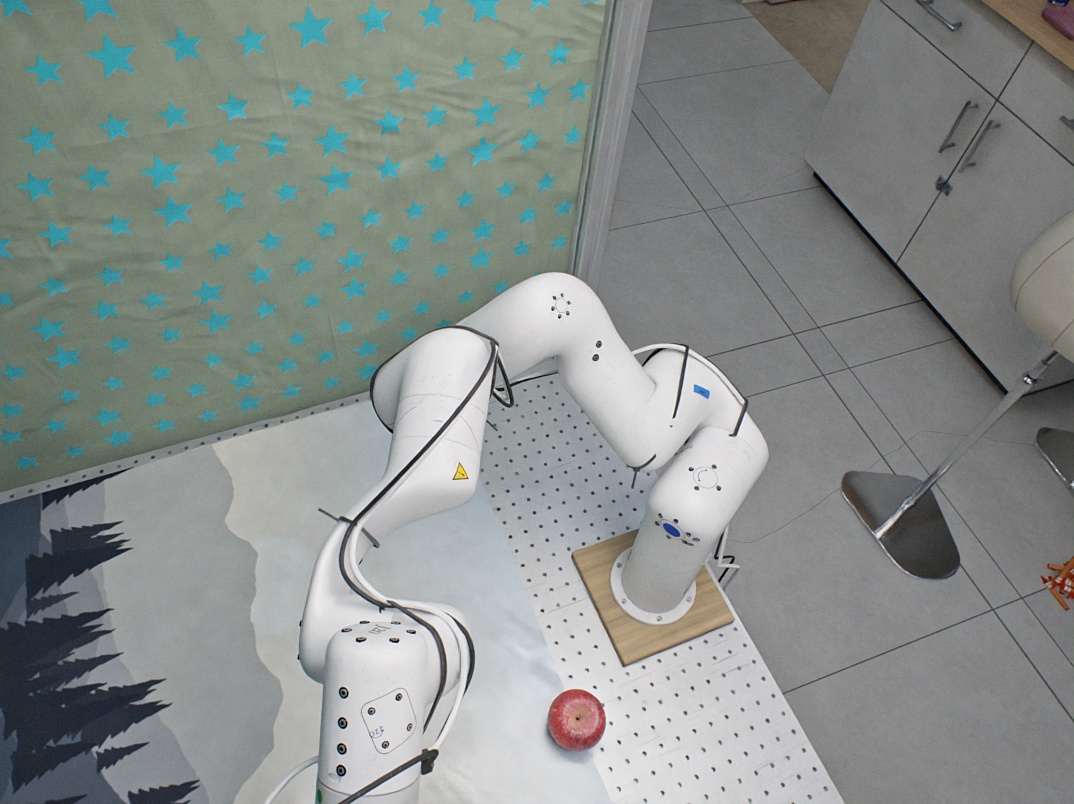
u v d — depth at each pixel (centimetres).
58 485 119.1
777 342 249.1
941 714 183.7
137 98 80.2
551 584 115.1
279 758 98.9
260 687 103.8
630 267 264.6
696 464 90.1
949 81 226.2
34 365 101.7
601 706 99.3
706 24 362.1
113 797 95.1
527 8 89.2
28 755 97.2
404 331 124.7
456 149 100.8
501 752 101.1
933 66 230.1
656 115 317.2
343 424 128.9
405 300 119.2
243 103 85.0
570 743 96.9
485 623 110.9
